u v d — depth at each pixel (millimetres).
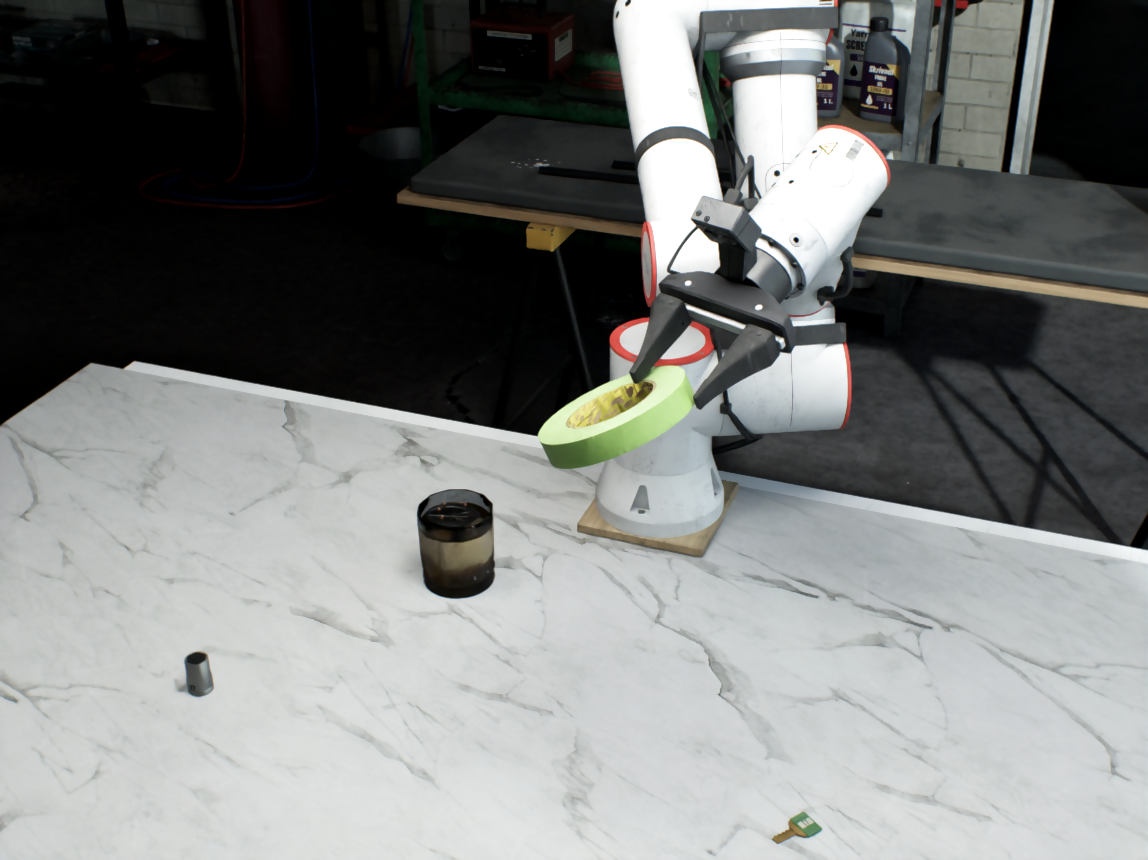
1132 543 2831
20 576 1652
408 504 1768
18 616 1588
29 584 1639
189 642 1544
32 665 1516
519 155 2691
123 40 4656
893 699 1449
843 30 3616
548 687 1473
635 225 2472
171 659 1520
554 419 1250
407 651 1526
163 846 1296
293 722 1434
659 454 1641
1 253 4255
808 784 1350
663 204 1393
